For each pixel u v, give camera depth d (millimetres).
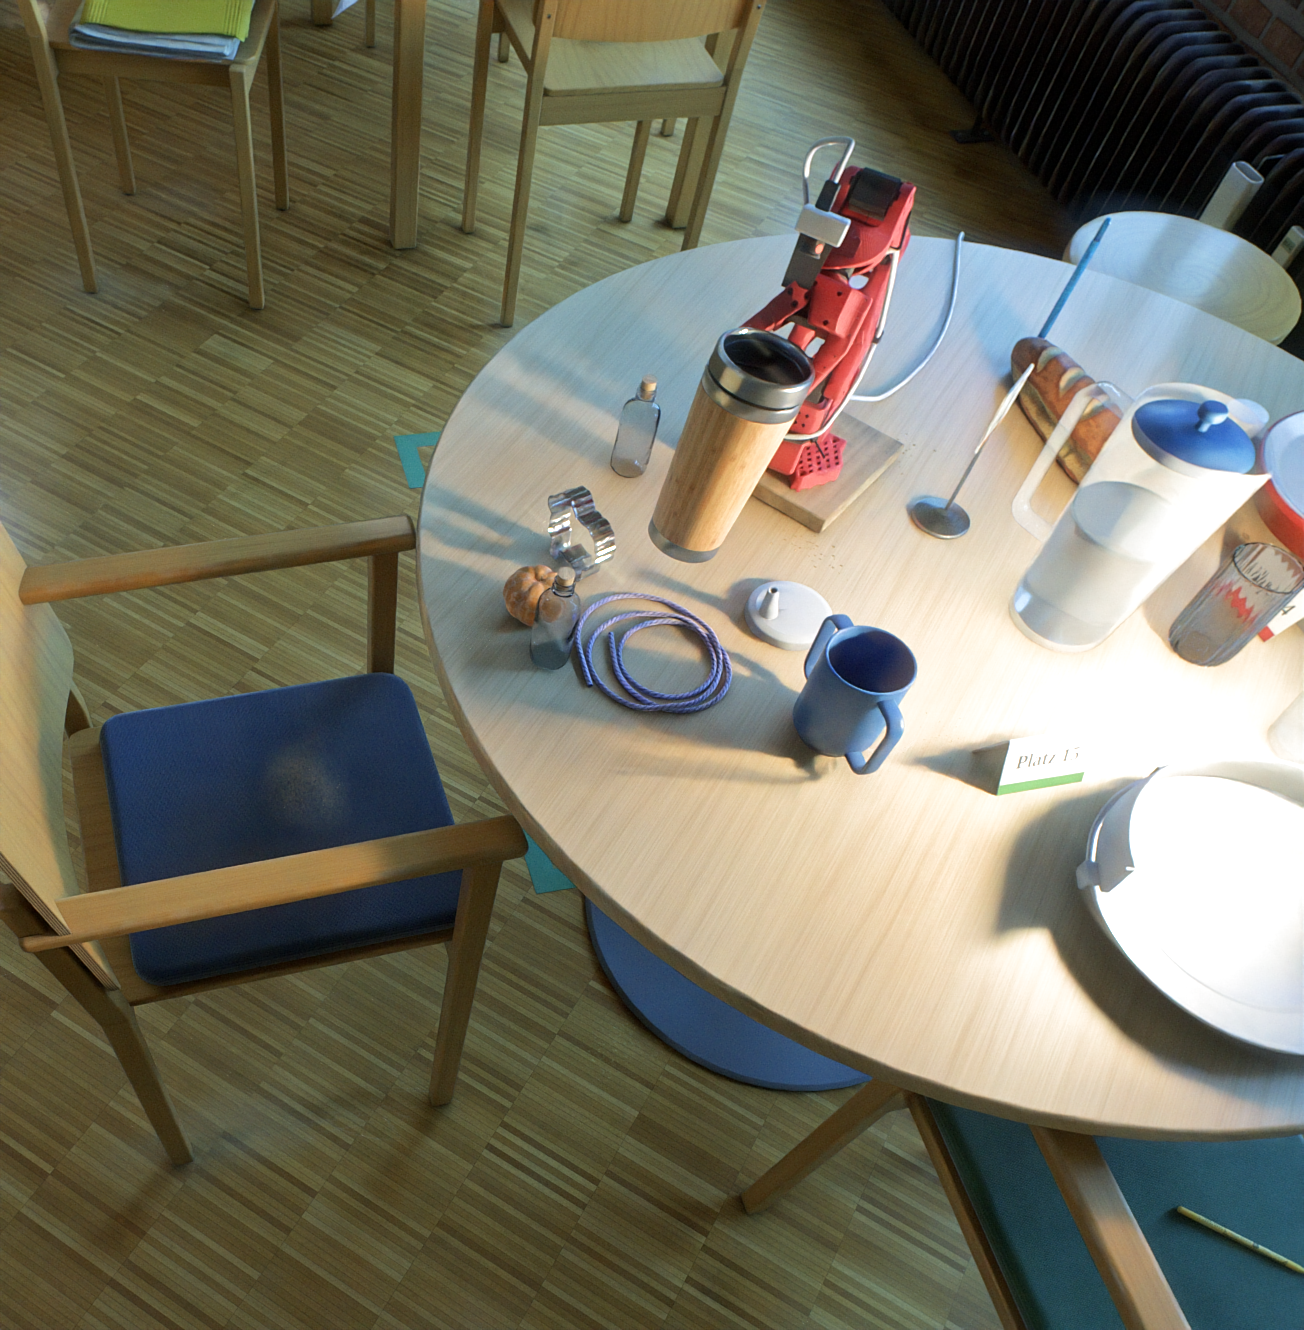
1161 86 2308
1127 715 1021
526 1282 1449
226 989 1631
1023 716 1014
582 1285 1451
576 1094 1580
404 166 2406
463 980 1202
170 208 2602
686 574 1080
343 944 1135
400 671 1946
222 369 2324
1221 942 895
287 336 2390
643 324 1274
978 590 1091
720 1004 1645
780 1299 1455
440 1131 1543
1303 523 1100
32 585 1090
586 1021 1636
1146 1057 851
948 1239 1506
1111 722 1016
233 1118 1536
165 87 2867
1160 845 938
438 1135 1540
